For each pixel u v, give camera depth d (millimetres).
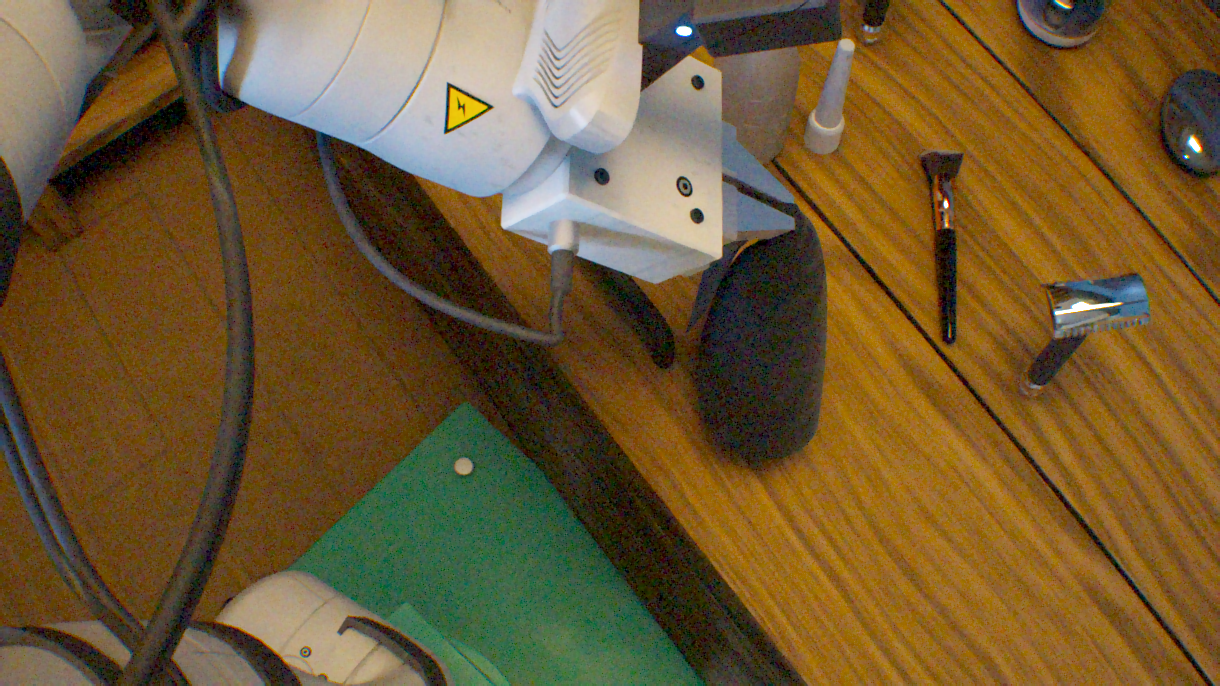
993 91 852
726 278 650
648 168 501
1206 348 781
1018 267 802
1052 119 851
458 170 463
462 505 1279
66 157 1292
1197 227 814
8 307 1373
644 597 1183
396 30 423
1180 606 717
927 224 813
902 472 751
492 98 445
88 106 376
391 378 1345
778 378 655
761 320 623
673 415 765
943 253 791
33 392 1334
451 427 1310
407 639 562
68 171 1440
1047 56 864
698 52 861
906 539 736
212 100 416
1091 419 763
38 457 329
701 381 707
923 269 801
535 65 442
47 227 1355
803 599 723
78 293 1380
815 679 705
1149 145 838
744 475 751
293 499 1294
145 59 1333
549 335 473
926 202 819
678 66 528
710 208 517
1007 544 734
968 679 704
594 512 1137
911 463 753
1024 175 828
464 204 817
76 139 1295
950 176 805
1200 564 727
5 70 299
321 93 424
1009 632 714
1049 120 844
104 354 1352
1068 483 748
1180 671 702
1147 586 723
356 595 1243
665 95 518
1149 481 748
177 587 283
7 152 295
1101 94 853
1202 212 819
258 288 1383
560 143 470
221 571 1264
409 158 458
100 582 338
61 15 323
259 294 1381
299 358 1353
